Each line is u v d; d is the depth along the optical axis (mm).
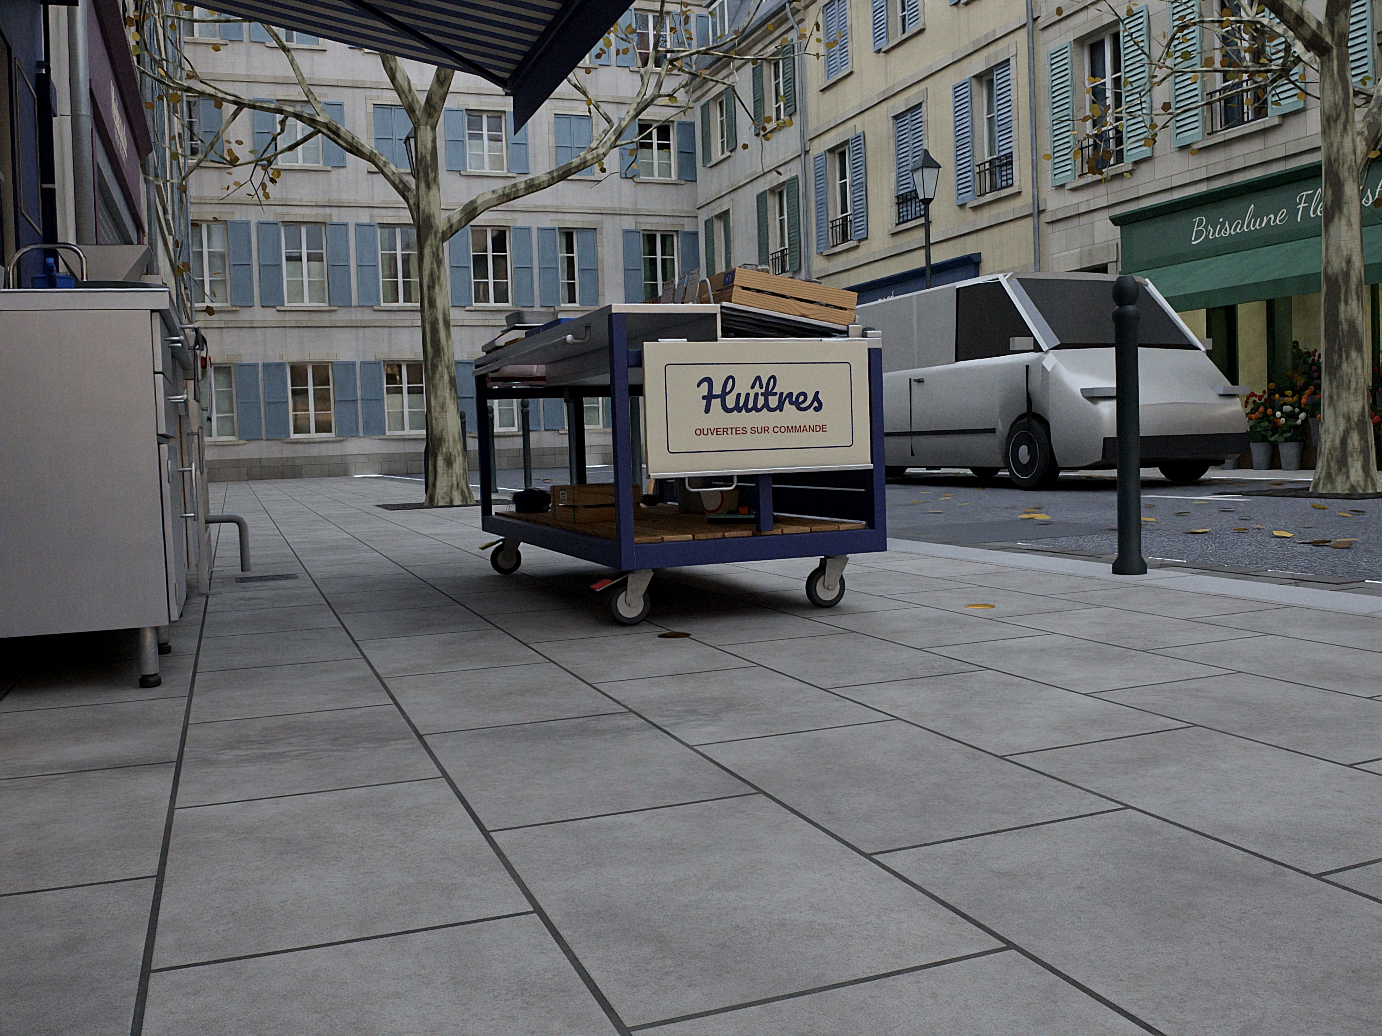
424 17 5414
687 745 2022
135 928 1287
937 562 4770
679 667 2730
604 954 1195
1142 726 2027
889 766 1846
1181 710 2129
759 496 3355
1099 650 2744
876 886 1352
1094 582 3968
